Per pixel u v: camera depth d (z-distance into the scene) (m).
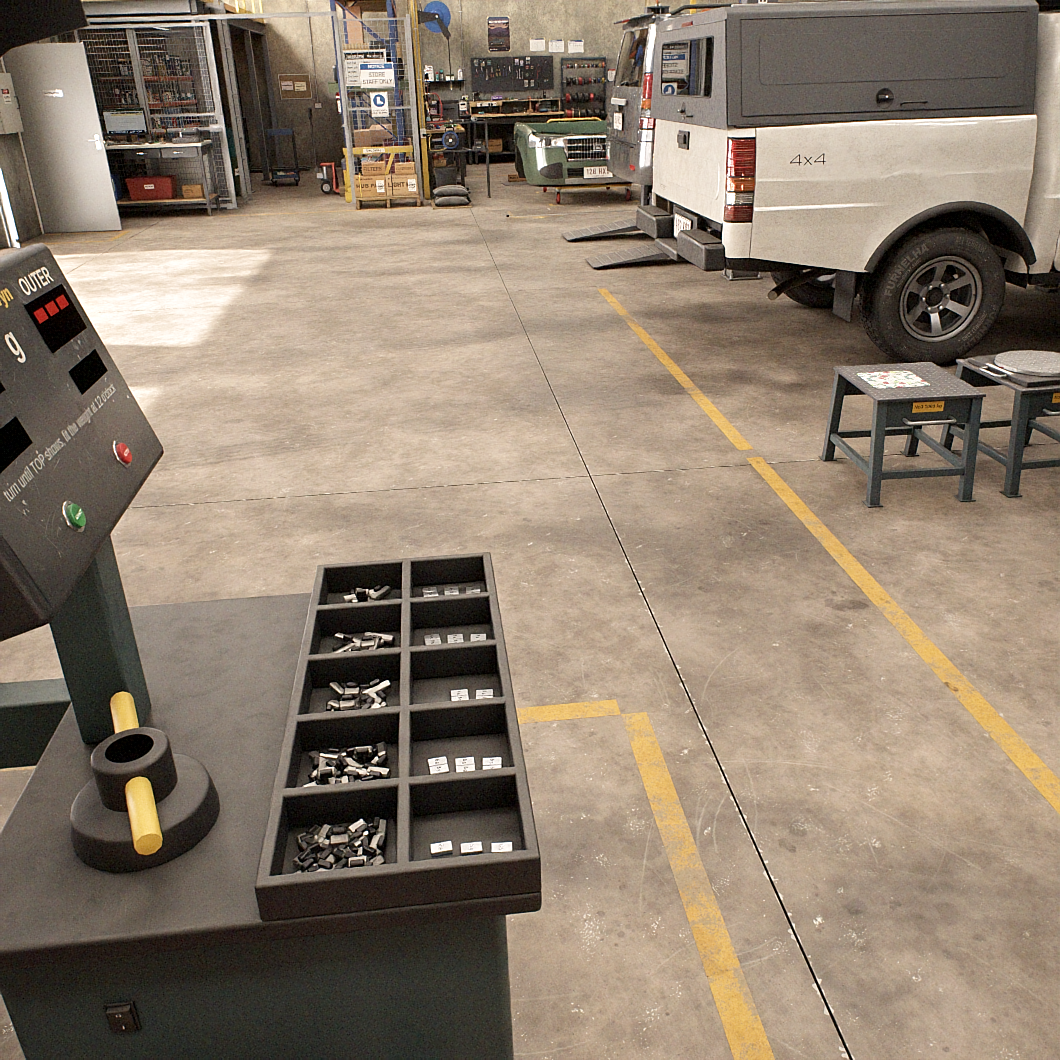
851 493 3.867
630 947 1.892
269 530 3.710
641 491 3.948
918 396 3.625
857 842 2.130
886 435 4.163
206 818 0.894
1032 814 2.193
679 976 1.828
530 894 0.822
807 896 1.995
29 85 10.971
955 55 4.816
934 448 3.983
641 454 4.331
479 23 18.572
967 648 2.821
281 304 7.506
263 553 3.530
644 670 2.767
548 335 6.361
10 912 0.818
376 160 14.149
